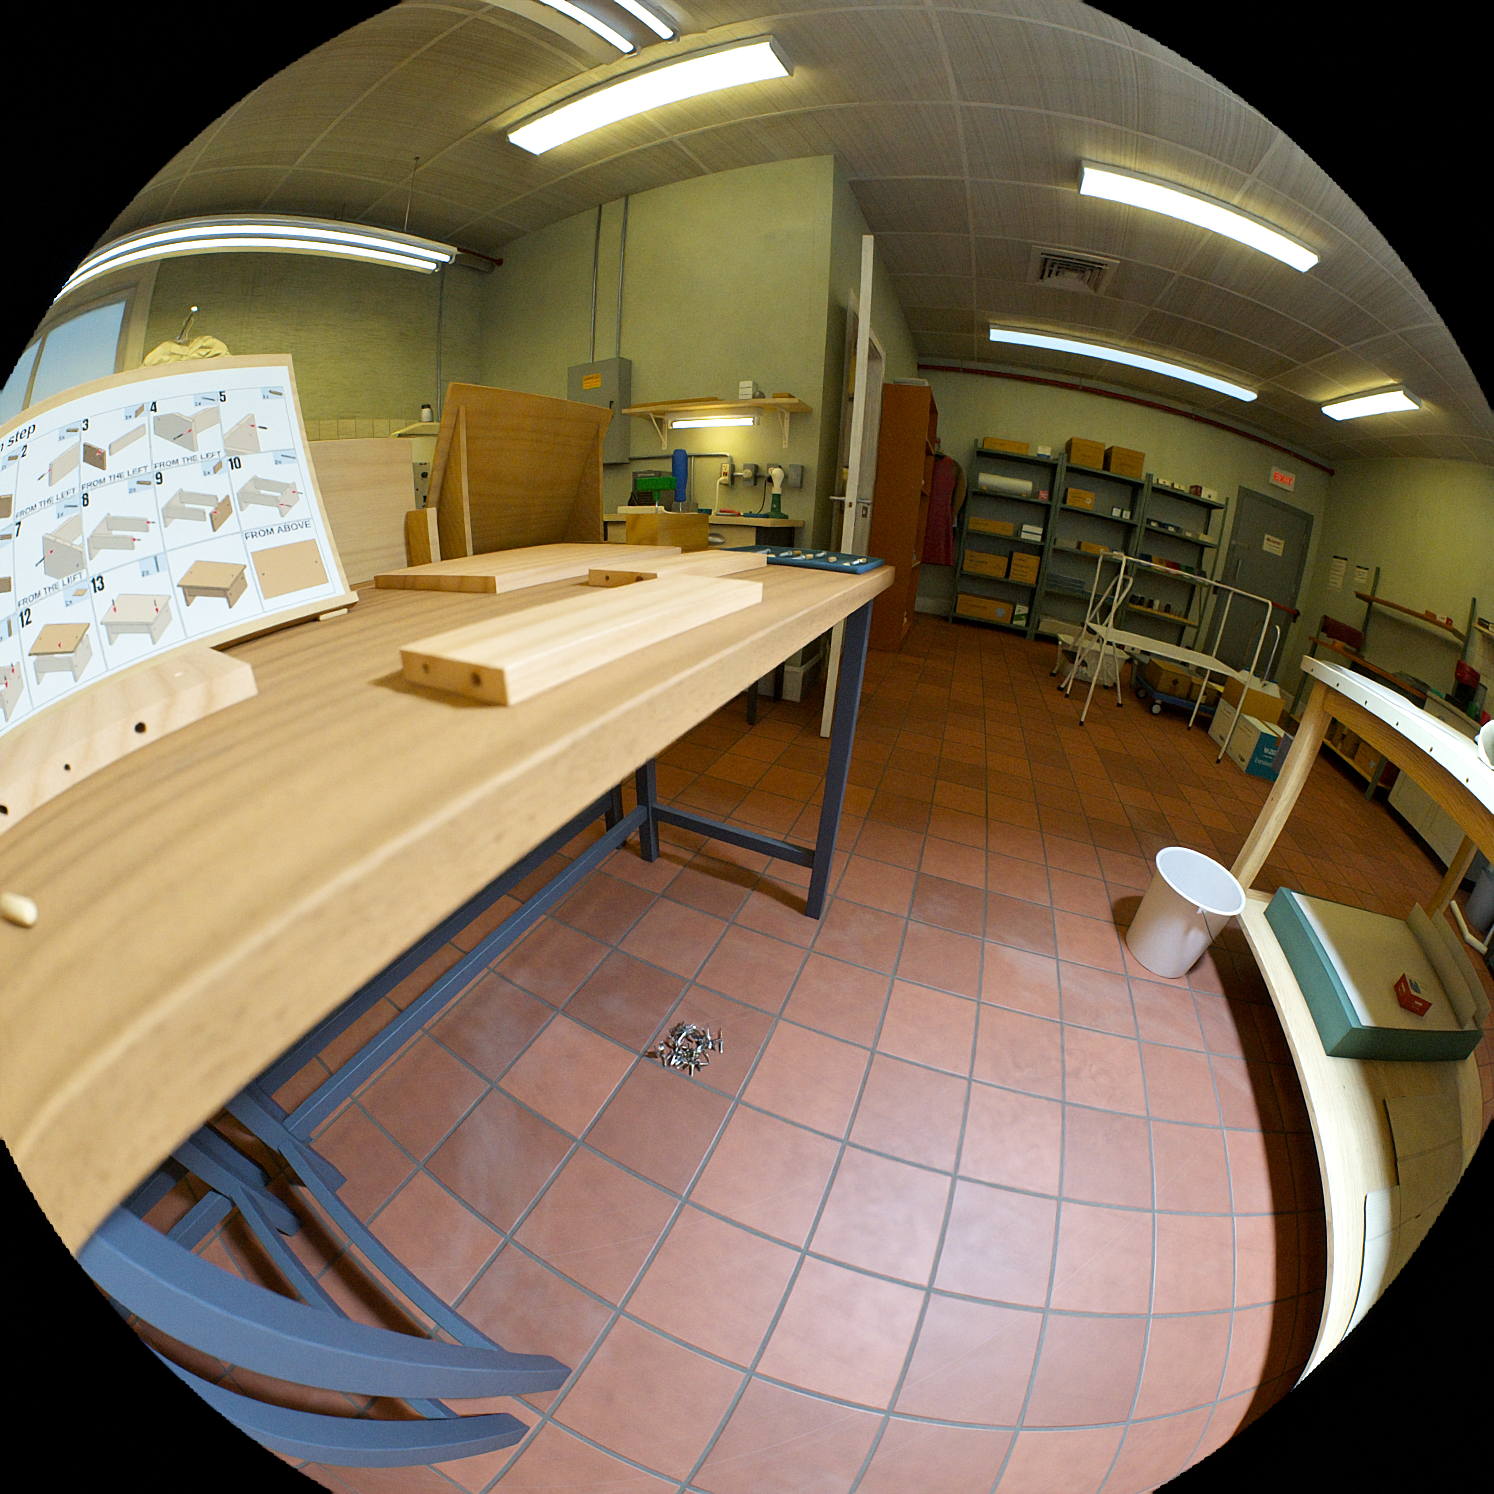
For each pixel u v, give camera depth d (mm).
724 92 931
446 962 1036
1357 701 593
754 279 1761
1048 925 1229
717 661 288
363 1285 413
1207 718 2995
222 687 200
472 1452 177
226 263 864
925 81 734
